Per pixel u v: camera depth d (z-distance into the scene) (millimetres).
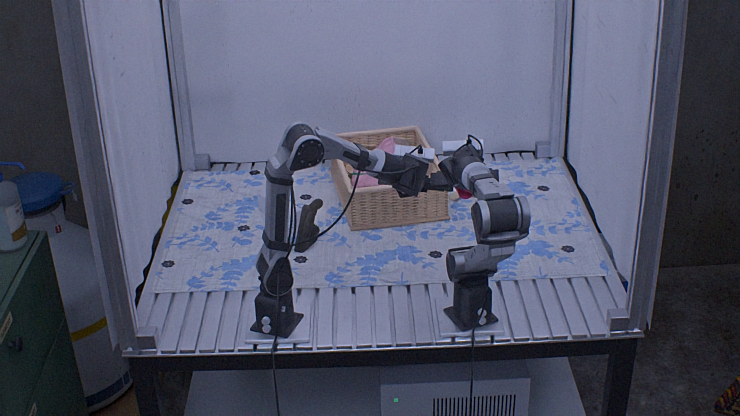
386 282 2142
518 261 2202
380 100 2669
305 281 2157
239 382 2644
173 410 2899
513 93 2670
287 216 1871
